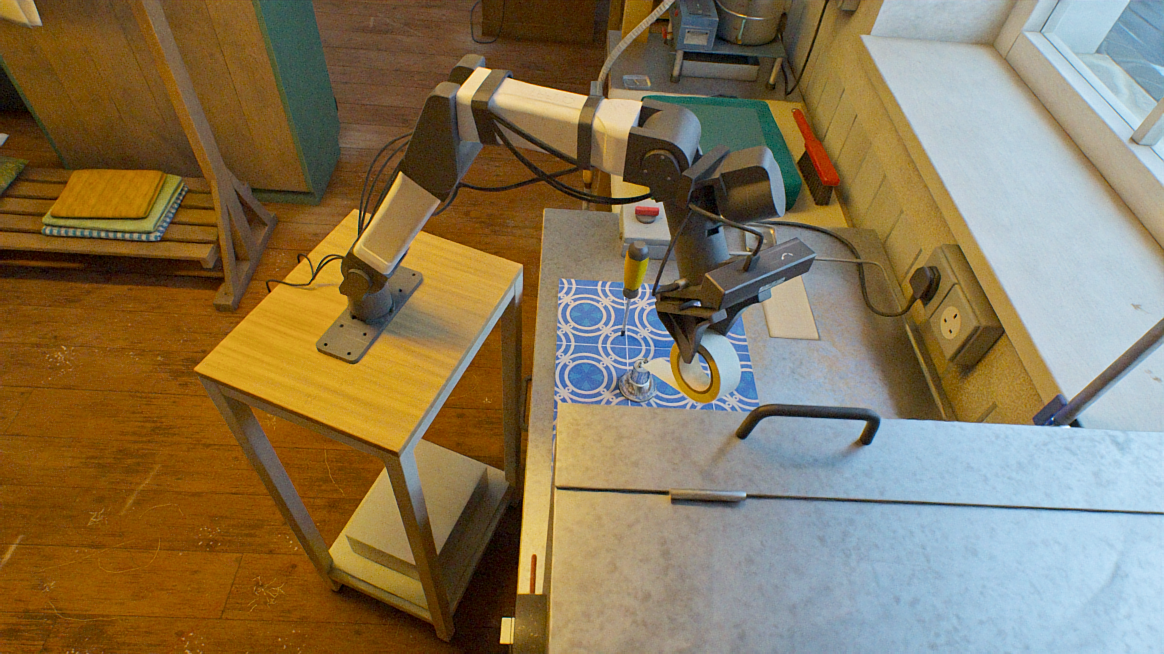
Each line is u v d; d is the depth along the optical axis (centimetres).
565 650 36.9
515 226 252.1
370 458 184.4
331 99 257.5
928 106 123.4
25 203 210.8
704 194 68.0
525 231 250.7
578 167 66.9
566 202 263.8
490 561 168.2
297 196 248.2
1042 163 113.5
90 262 224.2
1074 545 43.3
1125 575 42.2
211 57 205.0
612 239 123.4
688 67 176.5
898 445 47.0
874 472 45.4
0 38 201.1
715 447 45.8
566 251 120.3
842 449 46.4
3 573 157.7
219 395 96.6
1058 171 112.3
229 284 211.4
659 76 177.9
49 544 162.8
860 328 113.2
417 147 70.2
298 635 153.6
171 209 210.5
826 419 48.0
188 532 167.3
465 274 109.4
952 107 123.8
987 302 96.9
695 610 38.8
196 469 178.5
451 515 149.0
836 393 103.7
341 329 98.7
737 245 124.9
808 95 175.1
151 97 215.6
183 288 219.8
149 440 183.0
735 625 38.4
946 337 100.9
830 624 38.9
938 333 103.1
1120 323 89.2
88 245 200.9
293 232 241.0
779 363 106.8
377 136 283.3
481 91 65.6
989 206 104.3
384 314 100.1
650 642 37.5
